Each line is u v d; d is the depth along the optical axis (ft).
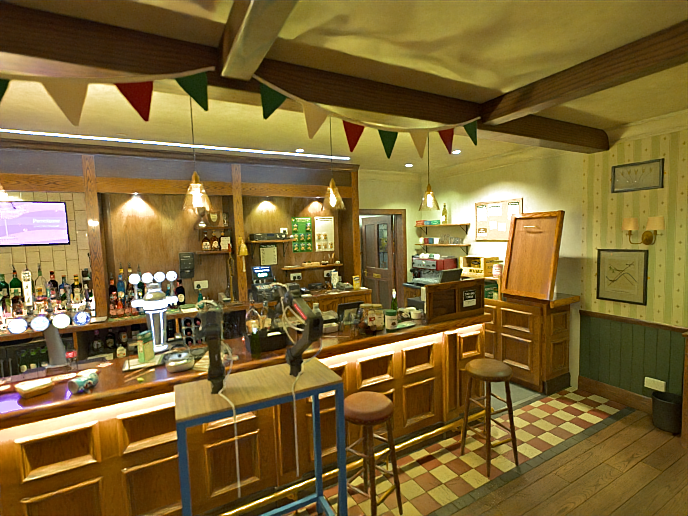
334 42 5.578
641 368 11.075
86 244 12.127
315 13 4.826
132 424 6.323
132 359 7.269
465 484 8.171
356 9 4.767
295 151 12.901
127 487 6.261
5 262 11.148
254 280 14.069
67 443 5.879
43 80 4.570
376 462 6.801
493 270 14.397
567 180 12.648
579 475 8.344
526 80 7.269
